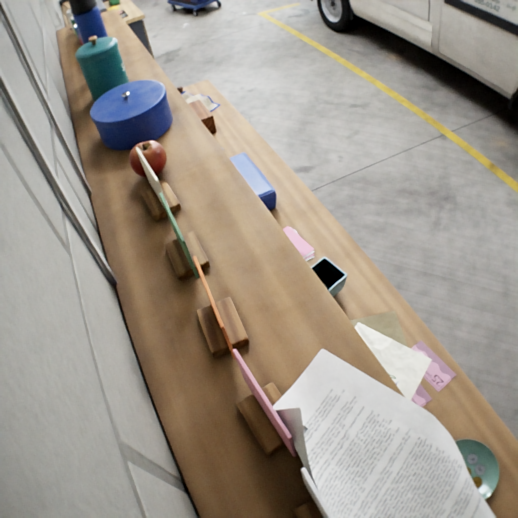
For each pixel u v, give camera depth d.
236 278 0.607
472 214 2.478
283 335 0.541
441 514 0.376
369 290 1.164
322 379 0.496
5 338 0.197
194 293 0.599
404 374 0.993
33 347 0.230
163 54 4.515
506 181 2.631
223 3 5.503
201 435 0.467
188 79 3.997
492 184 2.626
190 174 0.771
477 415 0.898
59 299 0.326
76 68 1.200
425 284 2.203
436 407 0.928
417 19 3.142
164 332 0.562
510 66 2.537
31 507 0.144
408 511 0.384
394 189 2.687
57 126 0.650
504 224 2.398
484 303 2.078
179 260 0.622
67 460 0.199
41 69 0.738
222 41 4.536
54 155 0.576
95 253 0.567
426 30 3.121
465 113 3.173
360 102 3.388
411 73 3.652
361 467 0.423
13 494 0.137
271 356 0.524
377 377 0.489
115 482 0.248
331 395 0.481
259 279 0.602
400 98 3.380
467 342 1.954
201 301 0.589
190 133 0.859
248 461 0.442
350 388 0.484
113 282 0.619
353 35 4.304
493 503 0.764
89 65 0.913
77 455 0.215
